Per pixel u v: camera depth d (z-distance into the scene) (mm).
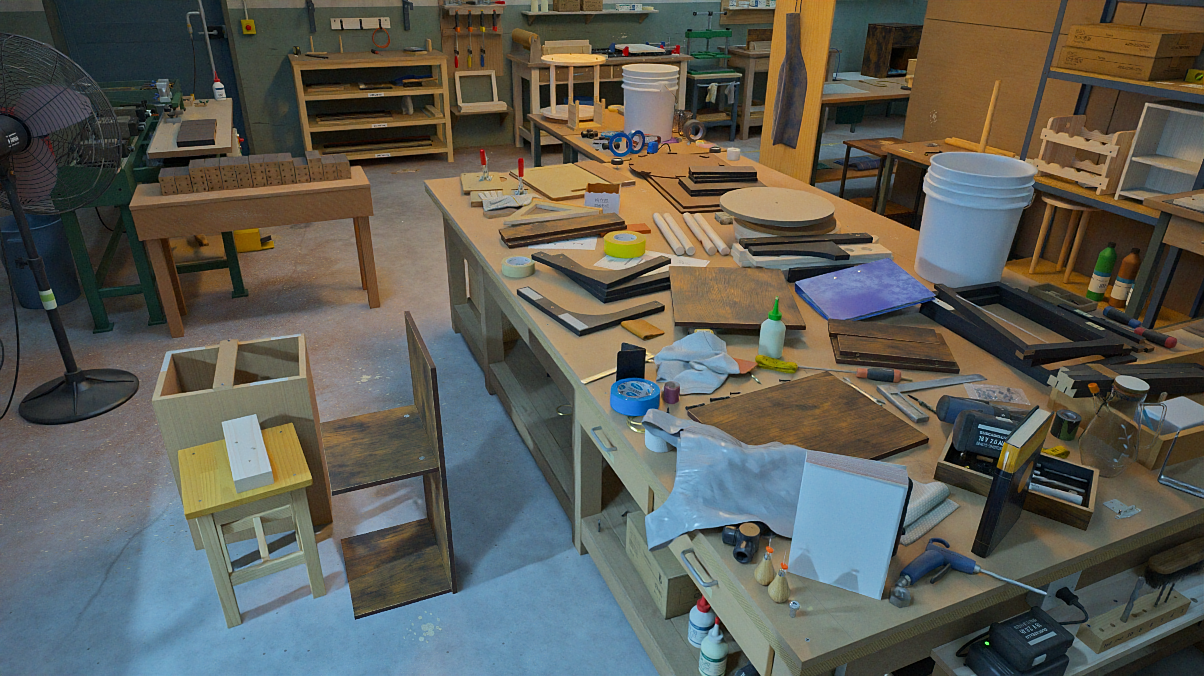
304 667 1971
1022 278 2494
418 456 2044
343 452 2055
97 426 2928
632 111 4079
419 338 2002
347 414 3027
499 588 2222
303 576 2253
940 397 1823
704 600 1818
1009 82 4420
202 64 6066
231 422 2147
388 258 4524
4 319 3733
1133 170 3609
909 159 4450
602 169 3539
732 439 1569
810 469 1204
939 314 2171
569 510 2378
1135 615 1452
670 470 1554
